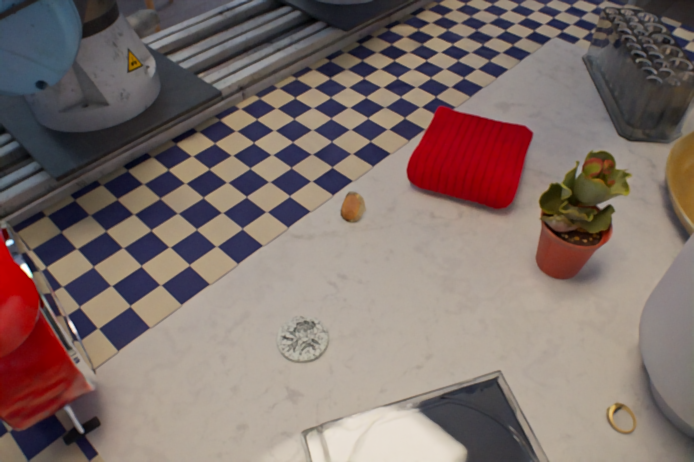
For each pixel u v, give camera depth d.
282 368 0.378
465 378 0.375
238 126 0.565
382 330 0.401
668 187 0.470
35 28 0.318
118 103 0.494
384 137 0.557
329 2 0.682
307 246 0.455
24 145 0.484
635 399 0.366
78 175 0.493
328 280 0.431
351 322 0.405
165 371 0.375
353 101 0.599
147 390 0.365
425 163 0.481
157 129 0.511
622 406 0.356
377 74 0.637
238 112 0.582
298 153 0.537
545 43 0.697
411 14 0.744
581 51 0.684
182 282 0.428
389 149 0.544
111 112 0.495
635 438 0.347
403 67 0.649
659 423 0.354
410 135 0.560
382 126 0.569
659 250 0.458
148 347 0.387
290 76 0.632
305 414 0.356
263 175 0.514
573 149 0.548
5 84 0.337
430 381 0.374
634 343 0.396
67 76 0.469
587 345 0.394
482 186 0.465
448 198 0.496
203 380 0.371
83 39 0.457
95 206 0.483
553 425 0.353
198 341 0.392
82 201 0.487
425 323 0.405
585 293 0.426
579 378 0.376
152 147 0.534
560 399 0.365
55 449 0.337
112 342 0.390
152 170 0.517
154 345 0.389
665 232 0.472
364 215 0.480
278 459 0.336
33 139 0.490
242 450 0.339
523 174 0.521
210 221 0.473
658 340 0.313
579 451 0.341
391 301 0.418
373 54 0.668
